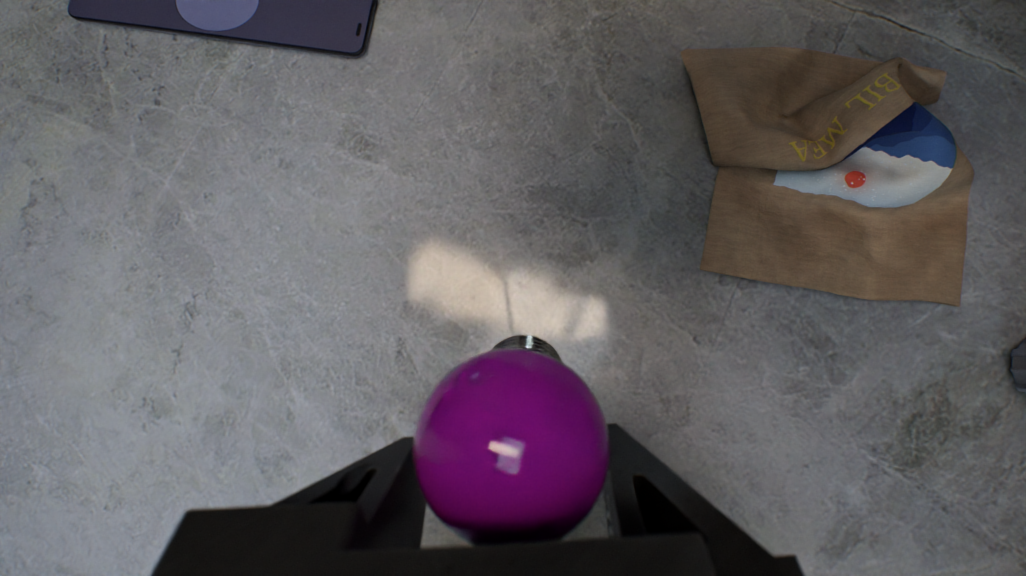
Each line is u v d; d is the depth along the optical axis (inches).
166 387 17.65
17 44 19.30
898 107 14.53
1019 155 16.87
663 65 17.83
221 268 17.96
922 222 16.75
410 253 17.65
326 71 18.49
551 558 3.13
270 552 3.32
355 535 3.48
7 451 17.73
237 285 17.87
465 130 17.98
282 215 18.03
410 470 4.96
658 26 17.98
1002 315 16.39
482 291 17.38
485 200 17.69
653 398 16.73
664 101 17.70
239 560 3.29
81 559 17.21
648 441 16.61
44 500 17.48
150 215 18.31
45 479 17.56
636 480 4.77
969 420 16.13
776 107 16.92
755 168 17.15
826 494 16.15
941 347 16.40
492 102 18.03
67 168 18.67
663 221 17.29
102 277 18.17
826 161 15.53
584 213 17.46
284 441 17.24
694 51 17.28
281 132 18.35
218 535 3.45
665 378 16.78
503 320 17.25
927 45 17.40
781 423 16.44
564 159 17.69
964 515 15.86
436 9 18.49
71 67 19.07
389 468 4.65
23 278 18.34
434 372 17.20
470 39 18.31
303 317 17.63
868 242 16.73
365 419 17.17
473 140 17.93
